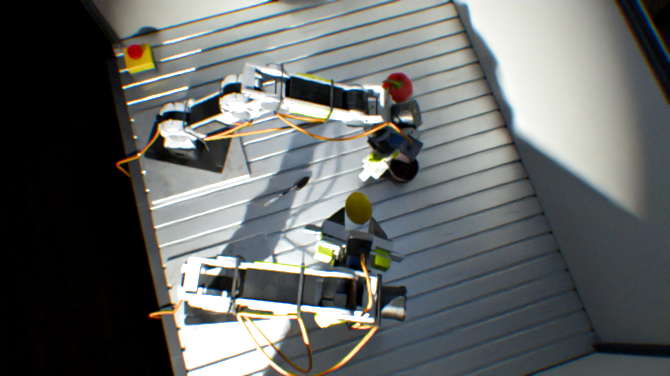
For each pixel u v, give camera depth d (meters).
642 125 0.900
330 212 1.328
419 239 1.314
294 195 1.338
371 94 1.111
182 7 1.401
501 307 1.273
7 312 1.972
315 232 0.974
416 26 1.480
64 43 2.282
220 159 1.336
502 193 1.351
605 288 1.160
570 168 1.159
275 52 1.448
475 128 1.399
